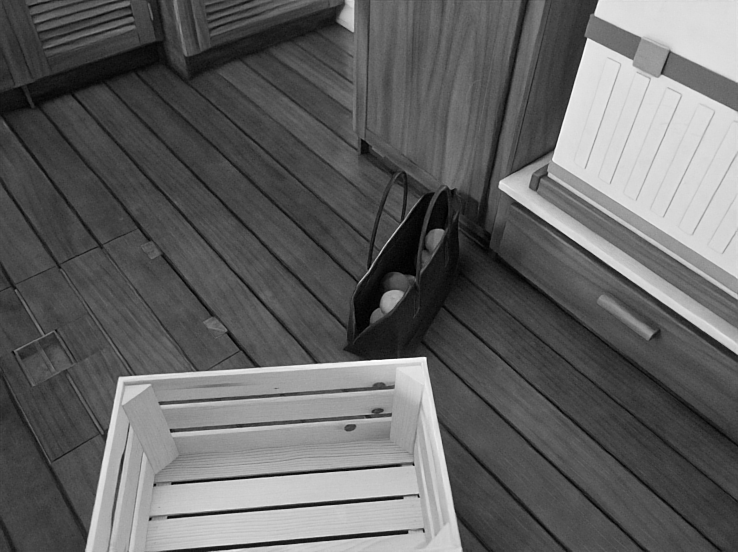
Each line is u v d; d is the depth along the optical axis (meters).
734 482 1.247
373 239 1.280
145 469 1.145
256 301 1.519
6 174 1.803
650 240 1.243
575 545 1.158
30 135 1.925
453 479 1.236
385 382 1.120
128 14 1.994
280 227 1.689
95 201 1.738
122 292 1.527
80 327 1.456
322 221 1.708
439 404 1.345
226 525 1.147
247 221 1.701
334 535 1.140
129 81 2.136
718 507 1.212
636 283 1.251
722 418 1.233
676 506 1.211
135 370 1.382
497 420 1.323
